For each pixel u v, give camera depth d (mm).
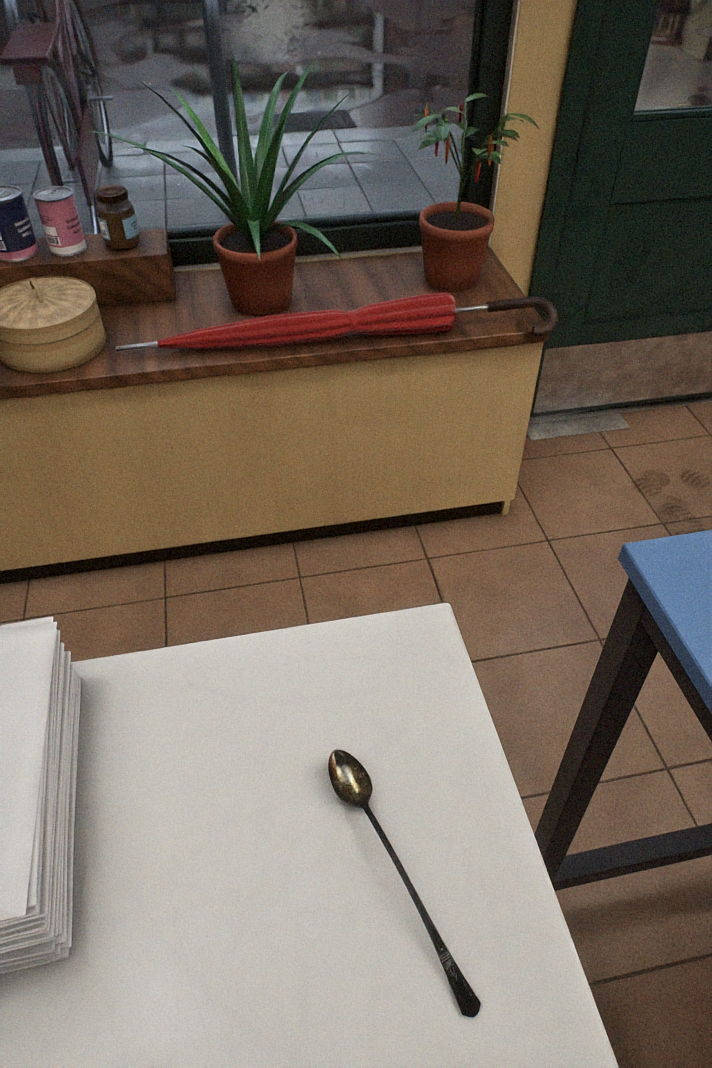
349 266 1730
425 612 532
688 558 637
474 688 488
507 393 1655
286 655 505
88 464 1554
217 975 369
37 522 1629
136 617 1702
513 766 1455
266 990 365
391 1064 344
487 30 1521
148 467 1590
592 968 1208
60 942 362
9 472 1527
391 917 389
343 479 1727
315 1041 350
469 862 409
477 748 458
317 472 1697
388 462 1720
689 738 1502
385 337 1510
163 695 482
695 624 587
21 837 351
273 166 1471
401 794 436
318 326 1457
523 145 1669
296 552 1852
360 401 1588
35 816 358
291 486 1709
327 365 1511
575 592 1772
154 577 1788
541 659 1634
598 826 1373
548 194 1746
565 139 1667
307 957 375
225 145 3055
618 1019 1158
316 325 1457
